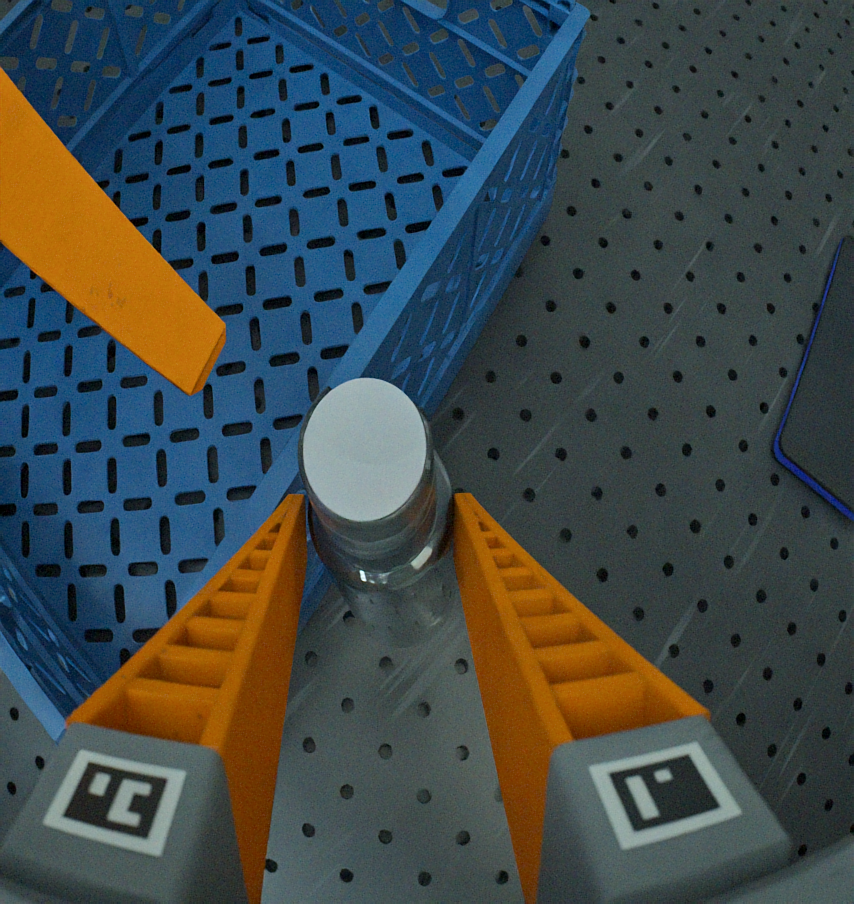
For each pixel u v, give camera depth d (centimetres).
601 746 6.5
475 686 30.8
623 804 5.6
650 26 52.4
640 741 6.5
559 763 6.4
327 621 32.0
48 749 26.9
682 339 40.1
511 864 26.5
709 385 38.8
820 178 46.5
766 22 54.0
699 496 35.6
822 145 48.0
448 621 32.3
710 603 32.8
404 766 28.8
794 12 55.0
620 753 6.4
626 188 45.0
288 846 26.4
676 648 32.0
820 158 47.4
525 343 40.1
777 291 41.9
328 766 28.6
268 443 36.2
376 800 27.9
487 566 12.0
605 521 35.0
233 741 6.9
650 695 7.7
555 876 6.0
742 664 31.1
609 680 7.9
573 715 7.7
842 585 32.9
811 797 27.1
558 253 42.5
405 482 13.4
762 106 49.3
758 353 39.8
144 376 37.4
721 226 44.0
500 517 35.0
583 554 34.1
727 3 54.6
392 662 31.2
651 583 33.4
